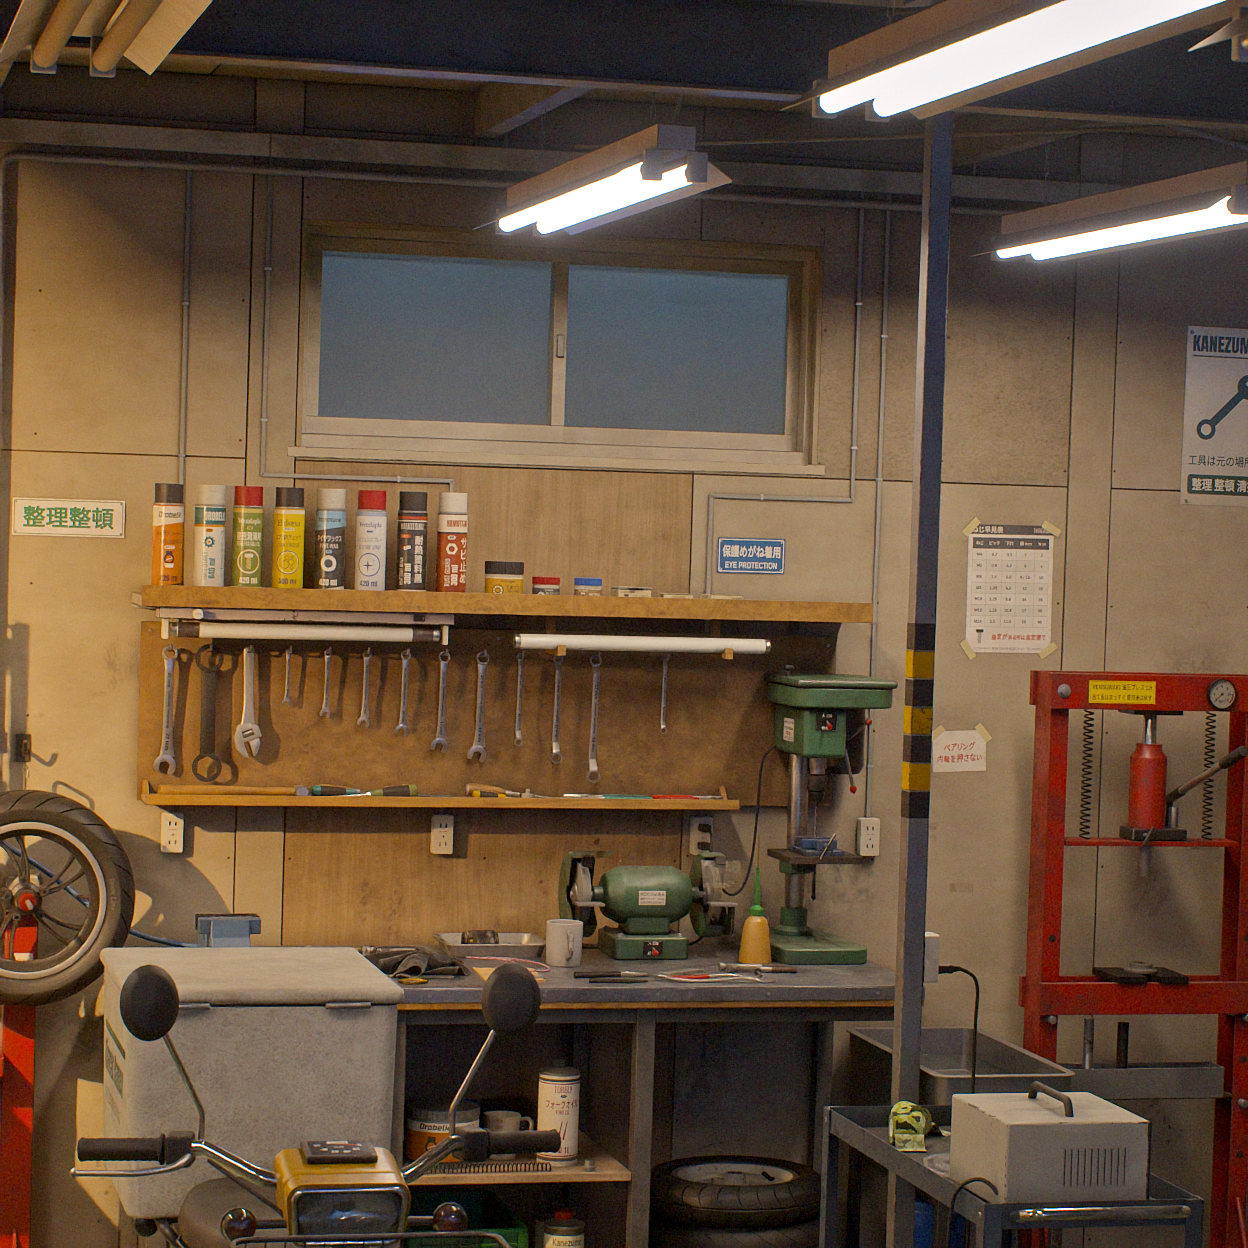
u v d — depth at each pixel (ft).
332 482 23.439
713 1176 23.619
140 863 23.214
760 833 24.347
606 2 16.732
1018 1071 23.647
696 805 23.725
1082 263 24.782
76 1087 23.169
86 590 23.038
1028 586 24.787
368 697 23.494
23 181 22.807
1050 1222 16.186
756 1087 24.424
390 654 23.520
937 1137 18.396
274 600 22.649
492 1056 23.913
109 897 22.324
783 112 25.058
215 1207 15.776
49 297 22.885
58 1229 23.180
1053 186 24.582
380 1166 14.039
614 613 23.258
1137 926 25.134
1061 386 24.791
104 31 14.351
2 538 22.878
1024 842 24.873
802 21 16.995
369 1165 14.041
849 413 24.381
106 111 22.951
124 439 23.057
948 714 24.677
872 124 24.352
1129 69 17.458
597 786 23.945
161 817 23.218
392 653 23.524
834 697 23.432
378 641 23.040
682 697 24.077
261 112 23.190
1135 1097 24.234
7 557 22.892
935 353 18.821
